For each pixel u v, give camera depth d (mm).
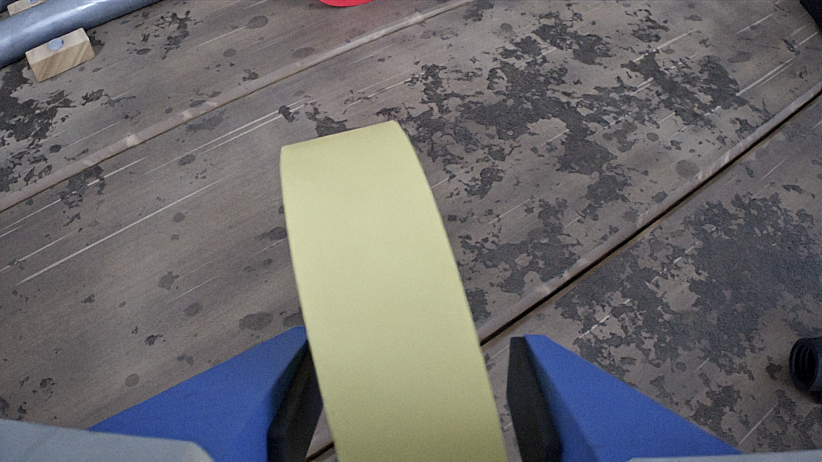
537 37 298
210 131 254
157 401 63
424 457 68
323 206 79
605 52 293
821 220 235
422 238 75
